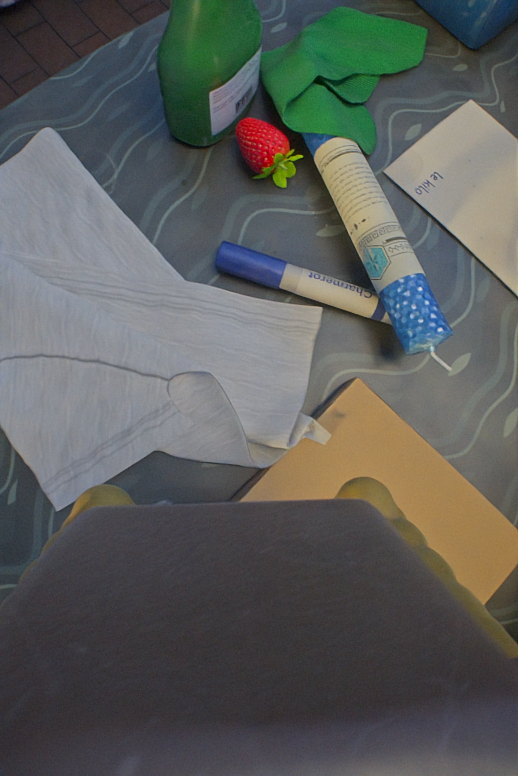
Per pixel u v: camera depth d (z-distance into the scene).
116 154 0.326
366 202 0.293
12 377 0.284
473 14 0.352
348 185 0.298
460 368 0.321
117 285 0.303
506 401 0.320
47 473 0.282
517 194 0.348
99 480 0.284
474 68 0.375
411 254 0.287
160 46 0.244
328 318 0.319
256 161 0.311
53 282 0.299
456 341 0.324
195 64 0.247
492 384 0.321
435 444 0.311
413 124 0.352
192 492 0.291
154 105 0.336
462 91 0.366
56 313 0.281
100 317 0.284
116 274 0.304
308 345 0.308
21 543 0.276
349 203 0.298
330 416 0.283
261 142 0.304
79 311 0.283
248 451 0.269
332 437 0.281
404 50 0.358
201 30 0.227
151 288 0.303
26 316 0.282
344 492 0.144
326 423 0.282
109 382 0.282
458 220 0.337
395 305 0.283
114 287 0.302
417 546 0.120
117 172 0.323
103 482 0.285
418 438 0.285
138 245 0.308
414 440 0.285
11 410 0.278
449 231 0.336
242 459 0.273
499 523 0.281
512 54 0.384
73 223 0.308
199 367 0.281
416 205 0.340
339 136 0.303
